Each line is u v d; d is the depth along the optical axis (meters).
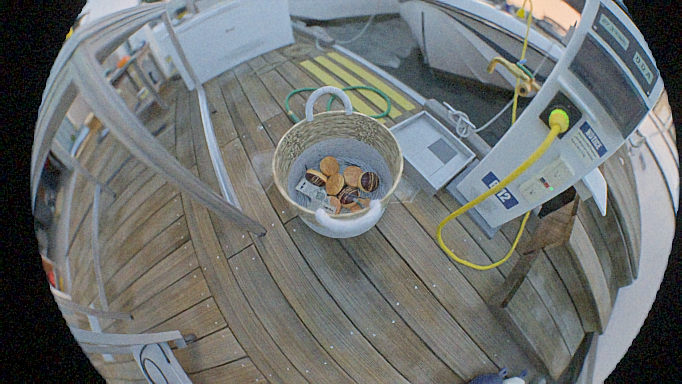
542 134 0.359
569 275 0.415
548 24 2.346
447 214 0.777
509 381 0.314
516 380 0.297
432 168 0.841
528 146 0.417
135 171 0.838
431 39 1.210
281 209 0.773
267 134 1.012
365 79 1.205
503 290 0.569
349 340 0.540
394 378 0.456
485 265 0.666
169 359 0.255
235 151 0.909
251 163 0.880
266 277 0.639
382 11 2.599
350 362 0.495
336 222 0.396
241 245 0.691
